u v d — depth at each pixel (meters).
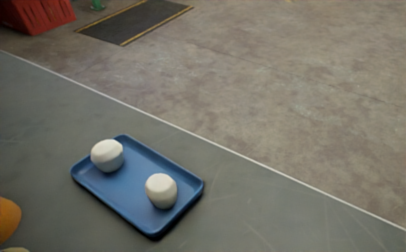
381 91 2.046
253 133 1.746
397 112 1.884
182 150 0.420
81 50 2.468
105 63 2.319
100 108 0.488
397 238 0.325
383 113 1.877
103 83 2.122
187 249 0.317
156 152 0.395
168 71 2.235
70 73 2.216
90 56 2.397
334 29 2.747
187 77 2.177
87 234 0.330
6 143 0.432
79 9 3.089
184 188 0.369
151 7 3.117
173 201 0.340
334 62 2.325
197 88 2.077
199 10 3.075
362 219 0.342
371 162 1.585
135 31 2.708
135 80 2.149
